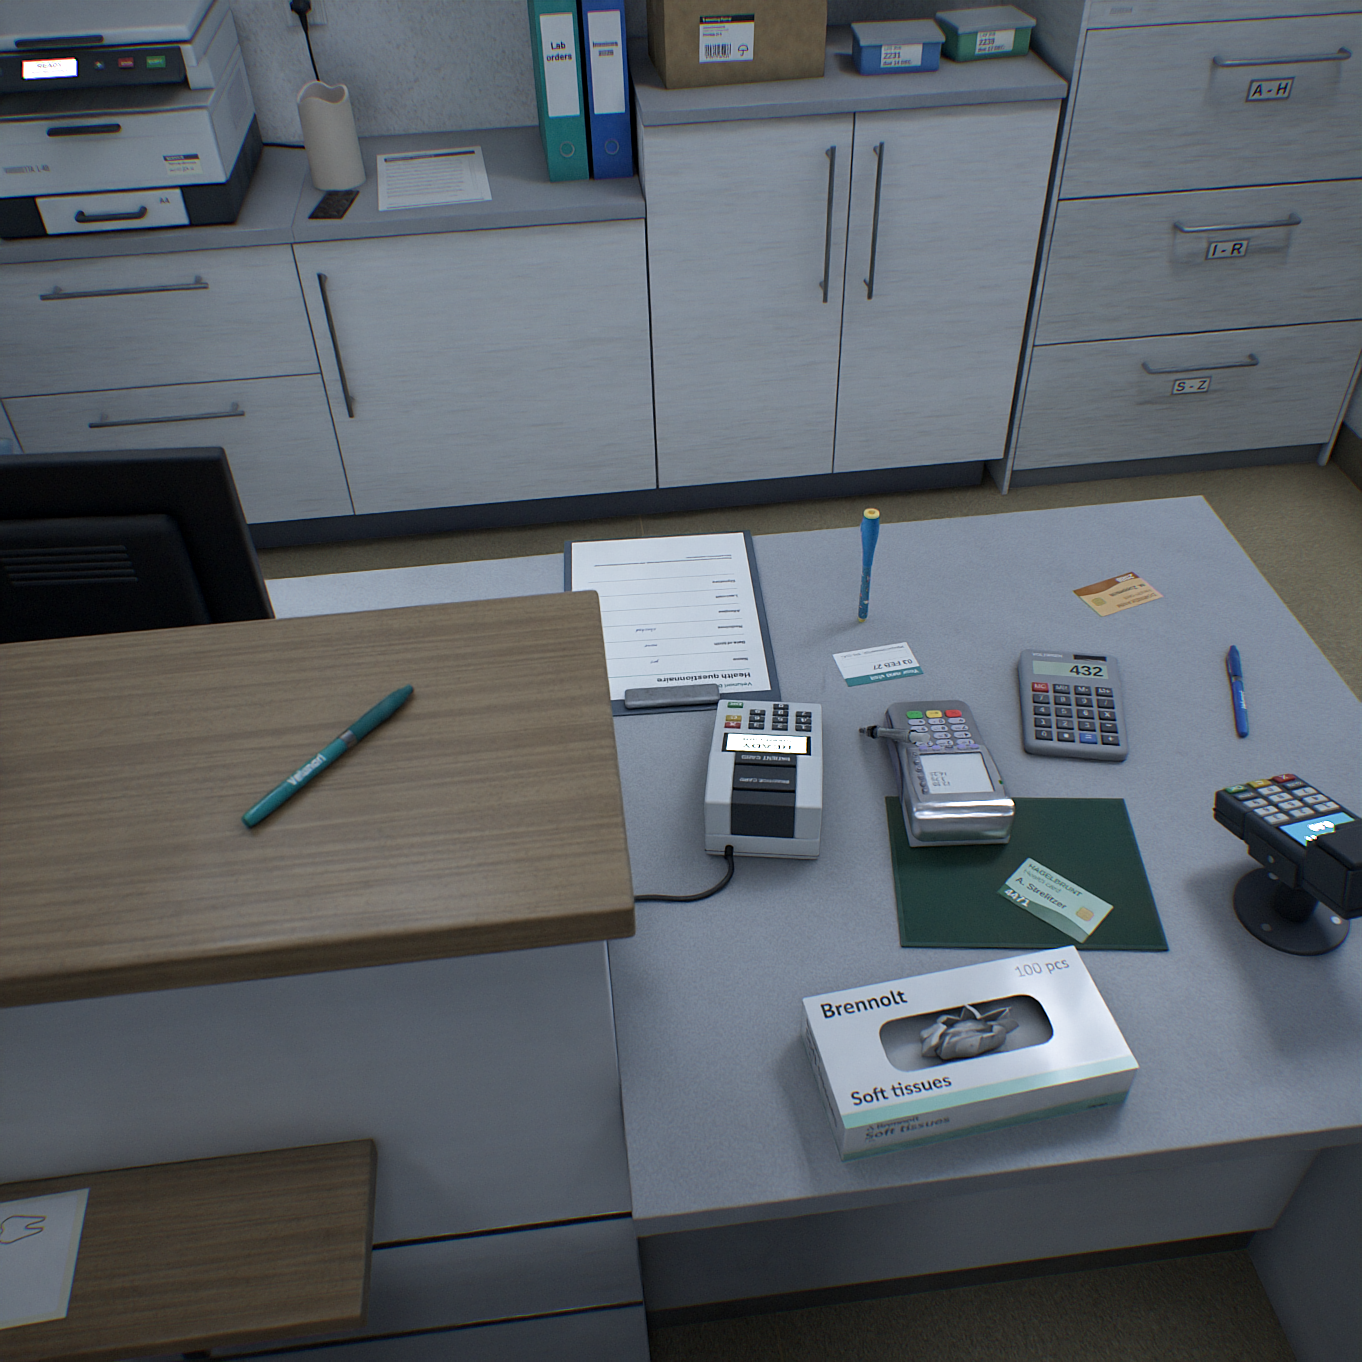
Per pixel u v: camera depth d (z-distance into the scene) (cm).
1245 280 266.0
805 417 274.1
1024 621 143.8
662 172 236.1
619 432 271.1
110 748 80.1
